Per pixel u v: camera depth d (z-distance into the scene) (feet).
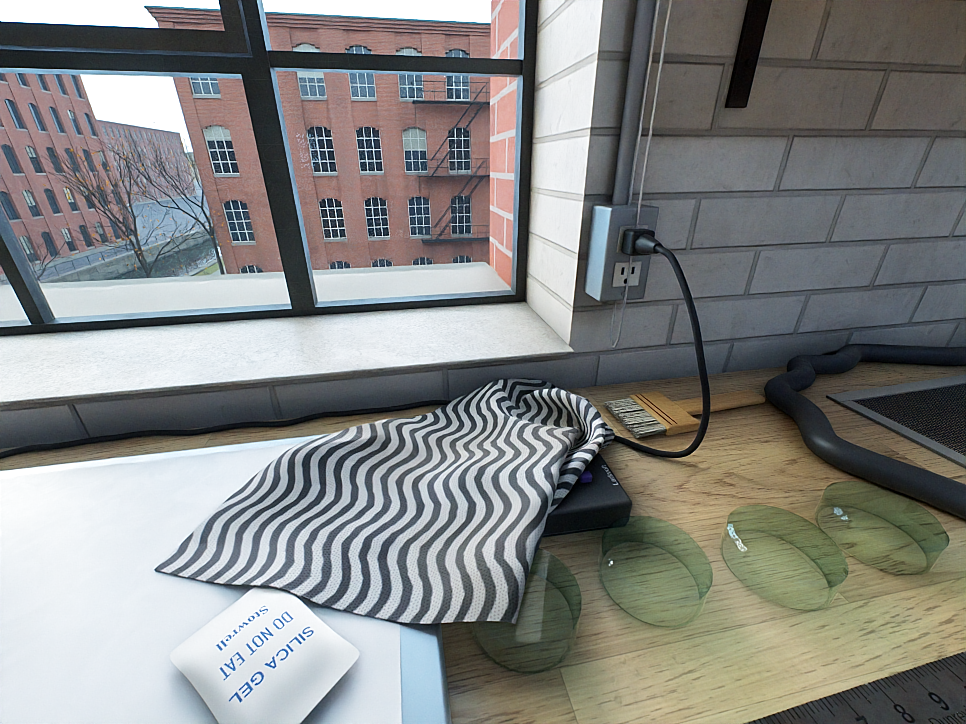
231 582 0.899
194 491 1.171
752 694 0.766
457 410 1.579
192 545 0.998
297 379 1.638
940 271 2.031
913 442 1.451
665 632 0.869
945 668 0.800
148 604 0.868
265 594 0.860
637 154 1.414
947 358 1.943
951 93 1.643
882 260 1.935
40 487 1.190
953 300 2.133
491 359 1.692
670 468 1.337
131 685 0.732
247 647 0.753
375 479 1.188
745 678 0.790
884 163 1.720
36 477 1.229
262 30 1.672
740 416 1.609
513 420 1.391
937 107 1.658
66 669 0.756
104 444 1.478
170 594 0.888
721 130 1.534
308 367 1.625
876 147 1.682
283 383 1.634
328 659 0.745
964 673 0.792
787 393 1.601
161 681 0.737
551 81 1.740
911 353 1.964
